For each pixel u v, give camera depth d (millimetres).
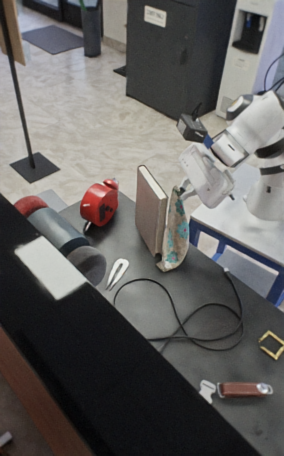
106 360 450
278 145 921
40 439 1465
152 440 389
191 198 2500
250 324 911
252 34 2804
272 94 817
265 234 1302
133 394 422
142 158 2827
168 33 2828
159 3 2762
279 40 2772
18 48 2063
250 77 2859
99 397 420
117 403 415
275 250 1249
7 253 570
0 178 2644
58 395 421
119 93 3597
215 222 1343
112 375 437
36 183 2605
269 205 1316
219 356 853
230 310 939
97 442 387
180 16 2675
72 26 4979
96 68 4016
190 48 2739
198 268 1034
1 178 2644
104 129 3123
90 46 4132
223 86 3082
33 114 3297
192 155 968
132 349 460
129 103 3453
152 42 2991
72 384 430
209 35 2764
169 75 3018
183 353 857
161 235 1019
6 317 491
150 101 3334
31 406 1107
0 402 1563
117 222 1162
